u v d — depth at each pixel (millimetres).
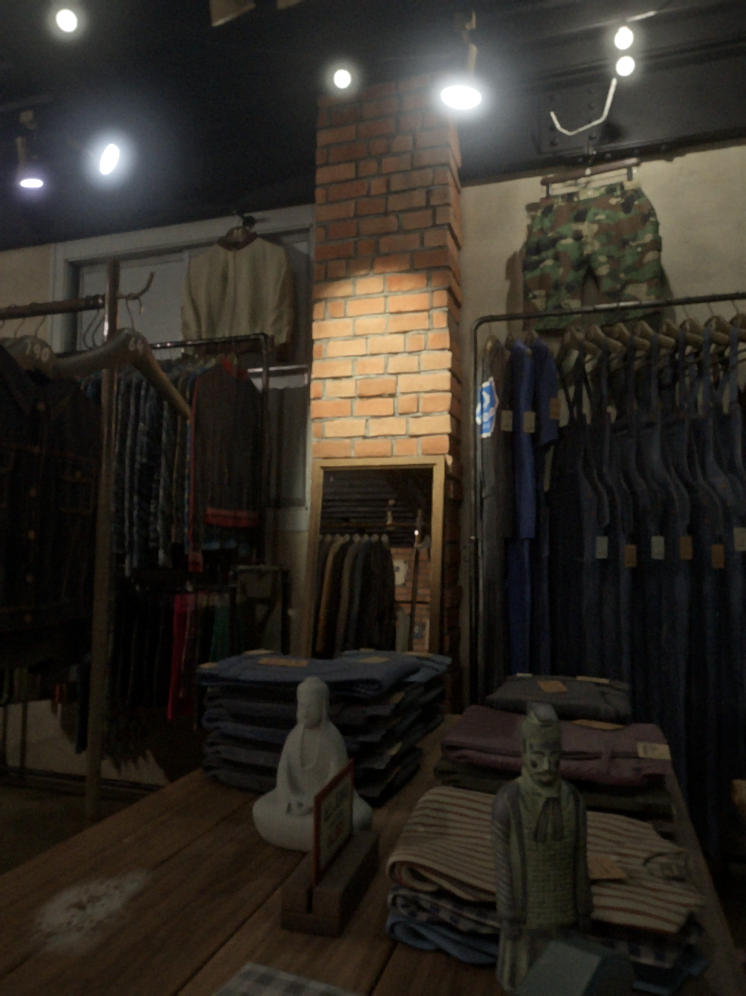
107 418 1404
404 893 629
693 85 2592
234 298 3005
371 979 589
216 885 751
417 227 2654
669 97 2615
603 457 2231
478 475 2577
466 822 759
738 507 2028
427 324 2609
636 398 2347
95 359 1297
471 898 601
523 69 2670
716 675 1973
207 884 753
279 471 3063
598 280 2546
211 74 2667
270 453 3083
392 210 2685
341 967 605
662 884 632
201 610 2527
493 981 588
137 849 839
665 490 2135
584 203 2593
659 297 2441
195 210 3148
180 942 641
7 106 2926
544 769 490
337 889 662
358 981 586
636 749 938
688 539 2032
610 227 2539
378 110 2742
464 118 2856
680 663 2019
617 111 2670
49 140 3140
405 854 642
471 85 2290
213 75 2808
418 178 2658
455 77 2305
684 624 2017
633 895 604
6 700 2765
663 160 2616
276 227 3095
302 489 3023
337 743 865
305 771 863
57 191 3480
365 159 2744
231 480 2735
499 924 599
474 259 2811
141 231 3317
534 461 2352
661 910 584
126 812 956
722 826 2392
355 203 2739
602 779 876
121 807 2918
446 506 2535
